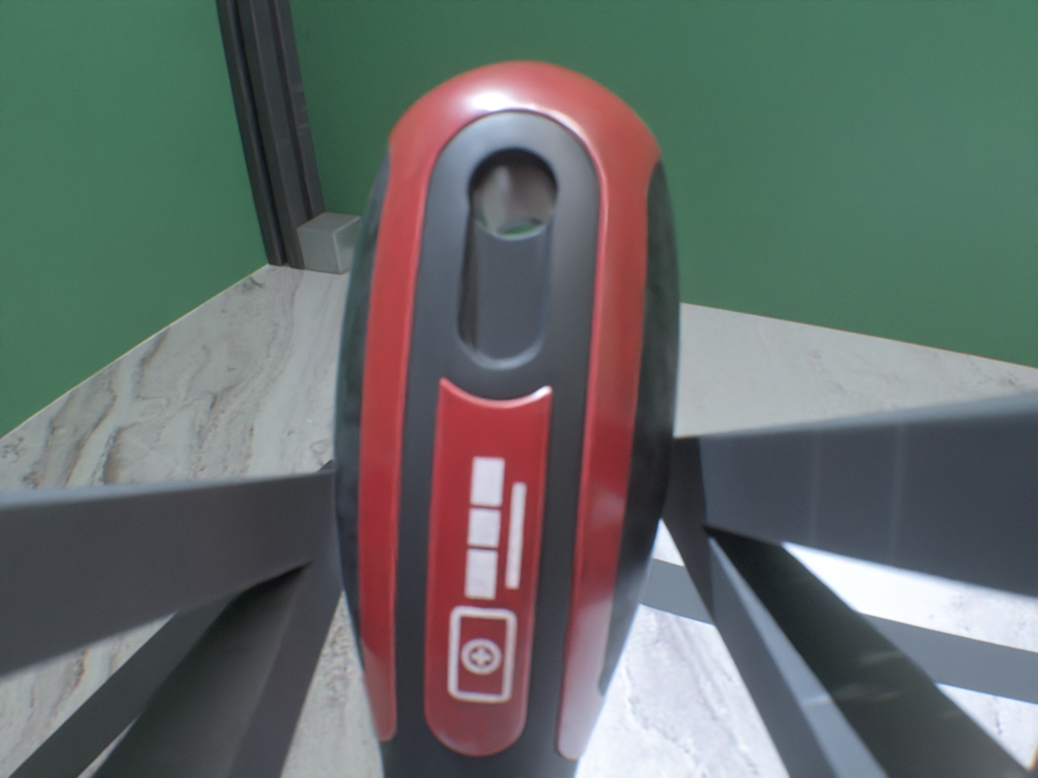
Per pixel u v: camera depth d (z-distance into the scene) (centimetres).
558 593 7.6
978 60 36.5
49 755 25.9
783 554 8.1
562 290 7.5
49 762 25.6
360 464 7.9
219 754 6.3
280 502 7.9
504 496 7.3
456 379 7.4
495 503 7.3
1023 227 39.5
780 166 45.3
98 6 45.3
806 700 6.3
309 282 61.3
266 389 48.2
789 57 41.7
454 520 7.4
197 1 52.4
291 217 61.1
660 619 30.9
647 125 48.0
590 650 7.9
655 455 8.1
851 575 31.6
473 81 8.1
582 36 47.0
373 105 57.0
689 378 45.4
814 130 43.2
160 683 29.3
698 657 29.0
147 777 6.0
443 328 7.5
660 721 26.8
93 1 44.8
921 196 41.9
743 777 24.4
